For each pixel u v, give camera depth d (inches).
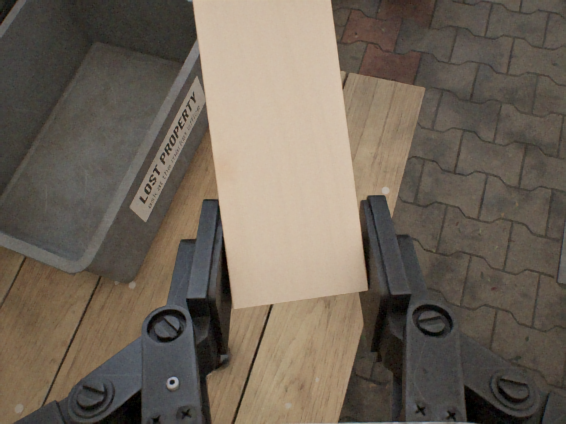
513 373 4.05
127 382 4.17
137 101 29.42
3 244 20.59
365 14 69.33
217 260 4.88
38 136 29.17
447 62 64.98
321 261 5.16
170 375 3.98
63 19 28.43
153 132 21.77
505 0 67.52
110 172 27.84
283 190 5.15
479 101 62.30
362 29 68.44
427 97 63.37
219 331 4.94
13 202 27.85
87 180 27.82
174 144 24.53
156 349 4.17
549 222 55.74
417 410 3.68
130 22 28.01
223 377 23.31
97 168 28.03
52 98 29.42
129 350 4.41
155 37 28.43
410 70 65.13
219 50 5.12
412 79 64.59
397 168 26.20
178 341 4.22
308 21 5.16
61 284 25.96
